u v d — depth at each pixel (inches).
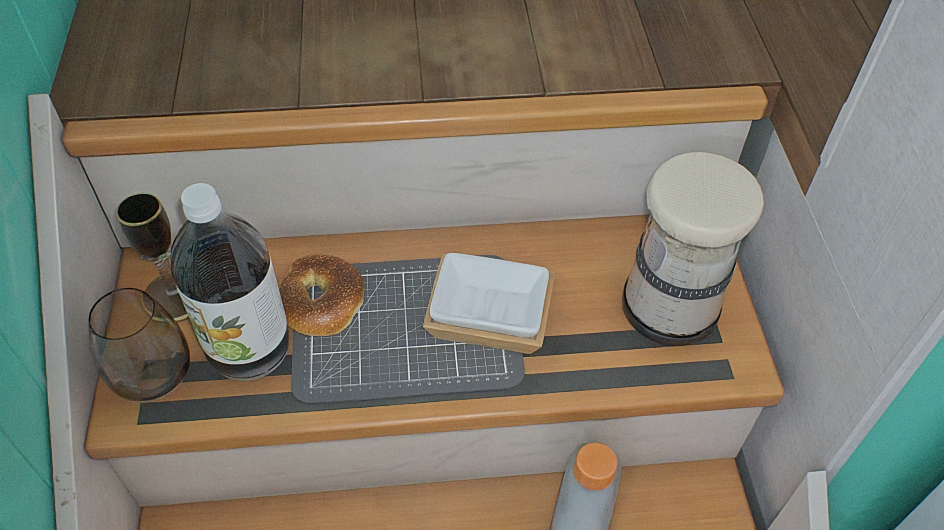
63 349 32.92
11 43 32.04
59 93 35.17
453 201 39.66
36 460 31.83
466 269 37.47
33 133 32.87
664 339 36.71
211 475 38.40
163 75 35.95
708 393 35.73
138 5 38.83
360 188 38.43
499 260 37.14
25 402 31.25
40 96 32.89
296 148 36.24
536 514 40.26
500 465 40.38
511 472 41.08
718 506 40.64
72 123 34.11
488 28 38.22
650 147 38.18
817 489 34.50
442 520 40.01
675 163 33.35
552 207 40.63
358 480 40.18
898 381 29.30
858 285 31.27
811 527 34.51
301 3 39.14
